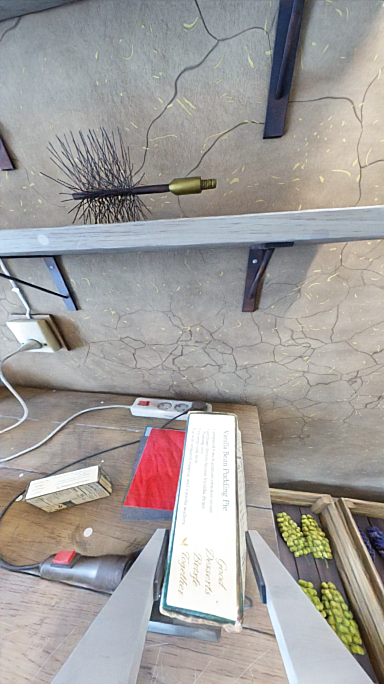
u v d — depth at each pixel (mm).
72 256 416
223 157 290
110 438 507
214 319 458
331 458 757
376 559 765
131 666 61
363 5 205
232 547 97
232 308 434
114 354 578
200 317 460
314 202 305
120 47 243
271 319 437
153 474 415
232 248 361
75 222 374
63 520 352
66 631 248
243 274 387
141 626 71
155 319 482
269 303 415
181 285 419
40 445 495
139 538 326
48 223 382
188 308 451
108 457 459
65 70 261
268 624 247
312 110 251
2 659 232
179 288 424
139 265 406
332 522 793
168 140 287
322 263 355
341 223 144
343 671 59
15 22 244
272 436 723
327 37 219
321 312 410
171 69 248
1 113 296
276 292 399
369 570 650
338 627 601
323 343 455
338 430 645
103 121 285
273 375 538
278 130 262
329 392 547
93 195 257
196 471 120
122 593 82
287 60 213
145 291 440
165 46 238
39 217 378
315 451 743
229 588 90
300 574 737
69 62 257
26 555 312
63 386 718
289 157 280
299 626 70
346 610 641
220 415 140
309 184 294
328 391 545
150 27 231
